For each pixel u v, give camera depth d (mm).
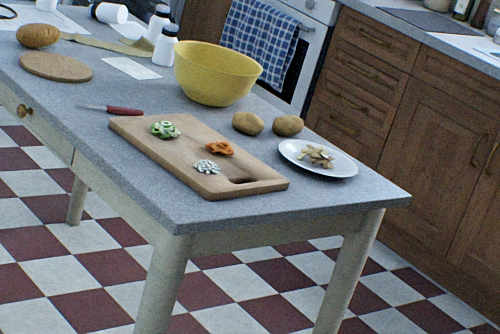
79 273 2830
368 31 3577
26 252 2855
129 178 1717
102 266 2908
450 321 3238
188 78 2186
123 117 1949
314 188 1937
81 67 2204
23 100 1999
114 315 2669
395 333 3045
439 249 3379
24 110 2037
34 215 3091
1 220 2996
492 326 3296
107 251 3006
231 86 2182
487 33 3659
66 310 2623
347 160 2111
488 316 3310
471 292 3360
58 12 2643
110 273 2882
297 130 2194
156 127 1903
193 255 1741
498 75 3098
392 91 3511
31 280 2716
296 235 1929
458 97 3274
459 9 3782
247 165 1896
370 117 3603
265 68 3872
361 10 3542
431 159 3383
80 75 2147
